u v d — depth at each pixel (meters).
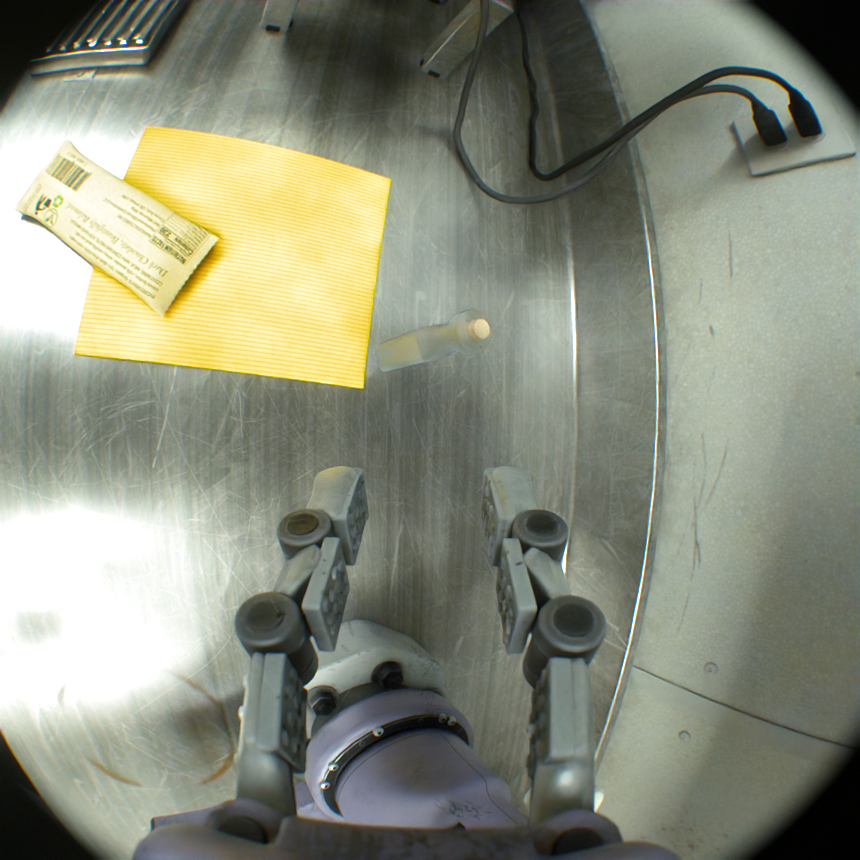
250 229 0.235
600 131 0.332
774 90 0.168
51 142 0.147
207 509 0.234
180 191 0.207
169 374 0.219
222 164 0.219
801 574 0.205
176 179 0.204
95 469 0.195
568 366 0.392
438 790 0.145
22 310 0.161
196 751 0.217
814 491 0.204
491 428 0.344
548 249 0.376
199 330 0.225
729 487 0.275
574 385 0.395
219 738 0.229
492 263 0.340
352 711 0.198
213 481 0.236
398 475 0.302
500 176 0.344
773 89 0.168
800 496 0.215
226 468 0.240
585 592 0.373
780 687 0.195
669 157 0.296
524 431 0.363
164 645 0.215
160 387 0.216
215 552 0.236
